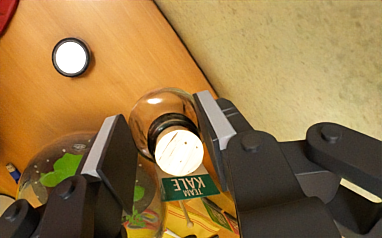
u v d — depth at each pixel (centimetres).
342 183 11.5
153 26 23.9
